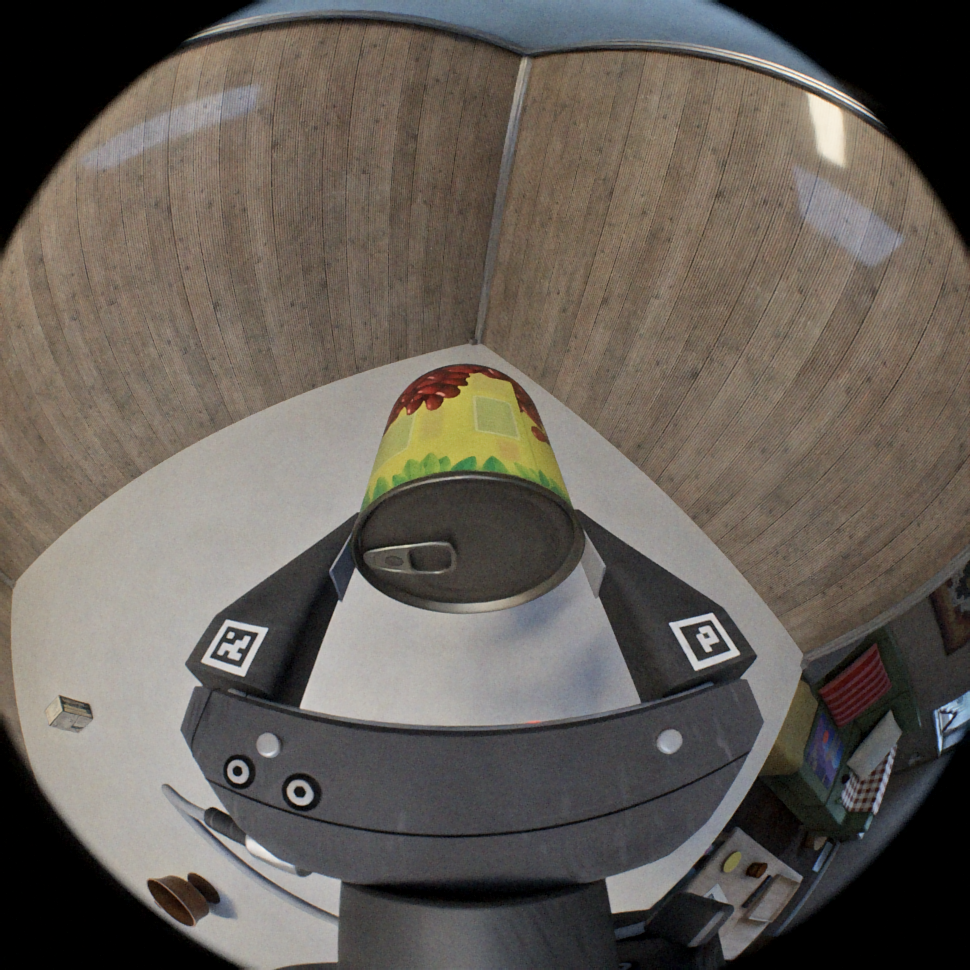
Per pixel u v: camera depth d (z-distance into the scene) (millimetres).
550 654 419
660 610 84
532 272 667
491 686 382
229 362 510
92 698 152
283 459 568
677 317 460
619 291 526
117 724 159
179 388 451
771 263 268
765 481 441
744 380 409
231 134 160
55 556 251
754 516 482
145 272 240
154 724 205
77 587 256
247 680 57
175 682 267
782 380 348
